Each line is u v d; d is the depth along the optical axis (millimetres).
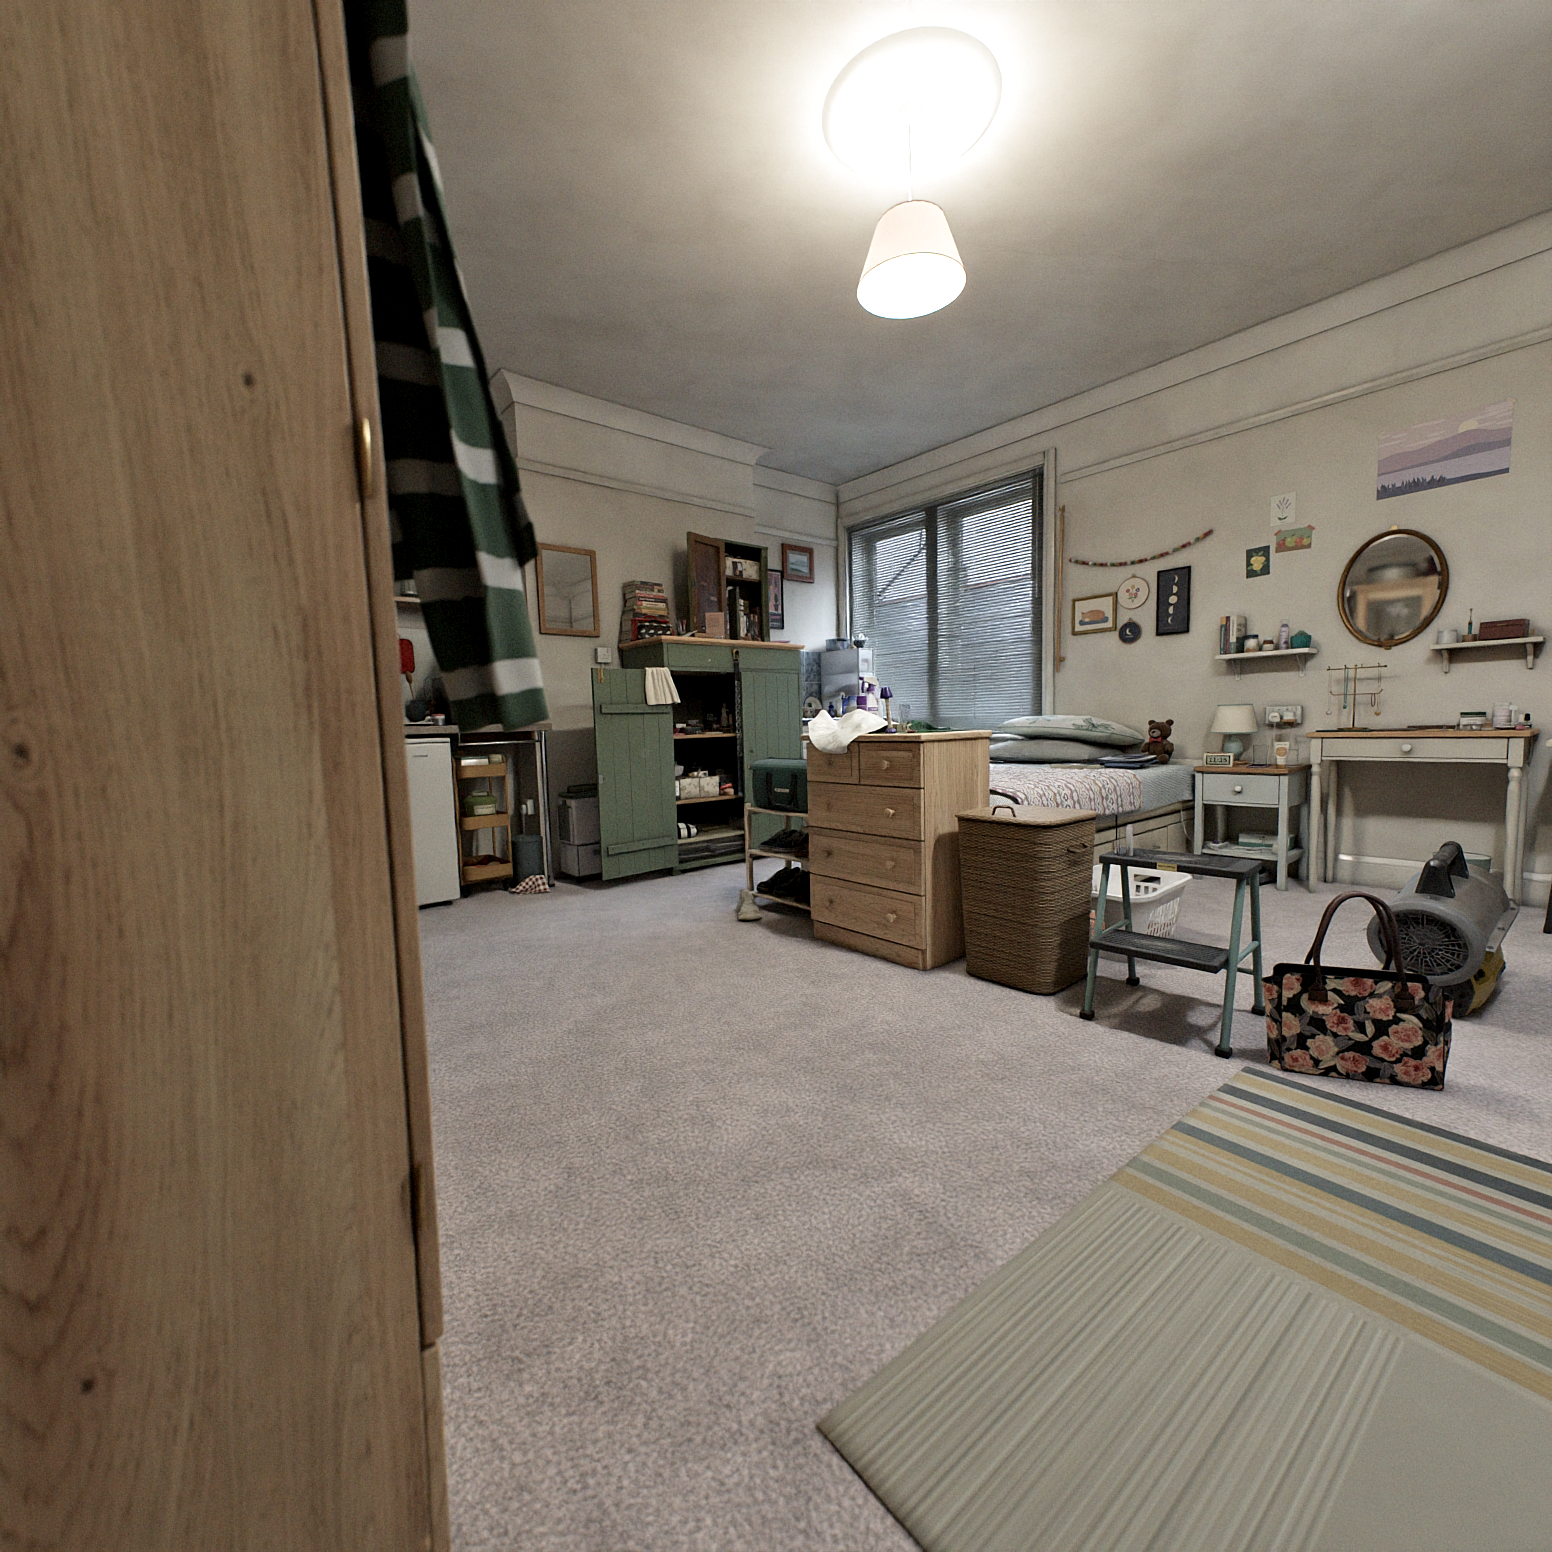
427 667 3978
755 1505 825
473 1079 1823
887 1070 1801
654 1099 1696
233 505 543
